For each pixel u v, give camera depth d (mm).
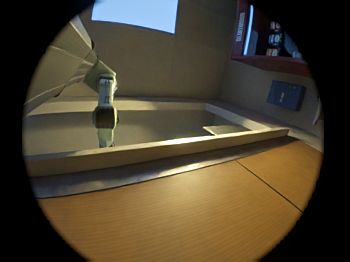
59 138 1850
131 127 2288
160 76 2140
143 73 2006
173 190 447
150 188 443
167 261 254
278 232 317
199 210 385
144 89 2119
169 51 2031
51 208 310
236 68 2378
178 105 2040
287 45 1210
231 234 321
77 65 420
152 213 361
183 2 1780
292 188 493
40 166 401
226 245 293
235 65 2389
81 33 250
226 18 2159
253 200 432
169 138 2730
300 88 1346
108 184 433
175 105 2018
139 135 2415
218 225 344
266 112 1967
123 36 1686
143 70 1993
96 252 245
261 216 373
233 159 667
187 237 308
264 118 1724
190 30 2016
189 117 2726
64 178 428
